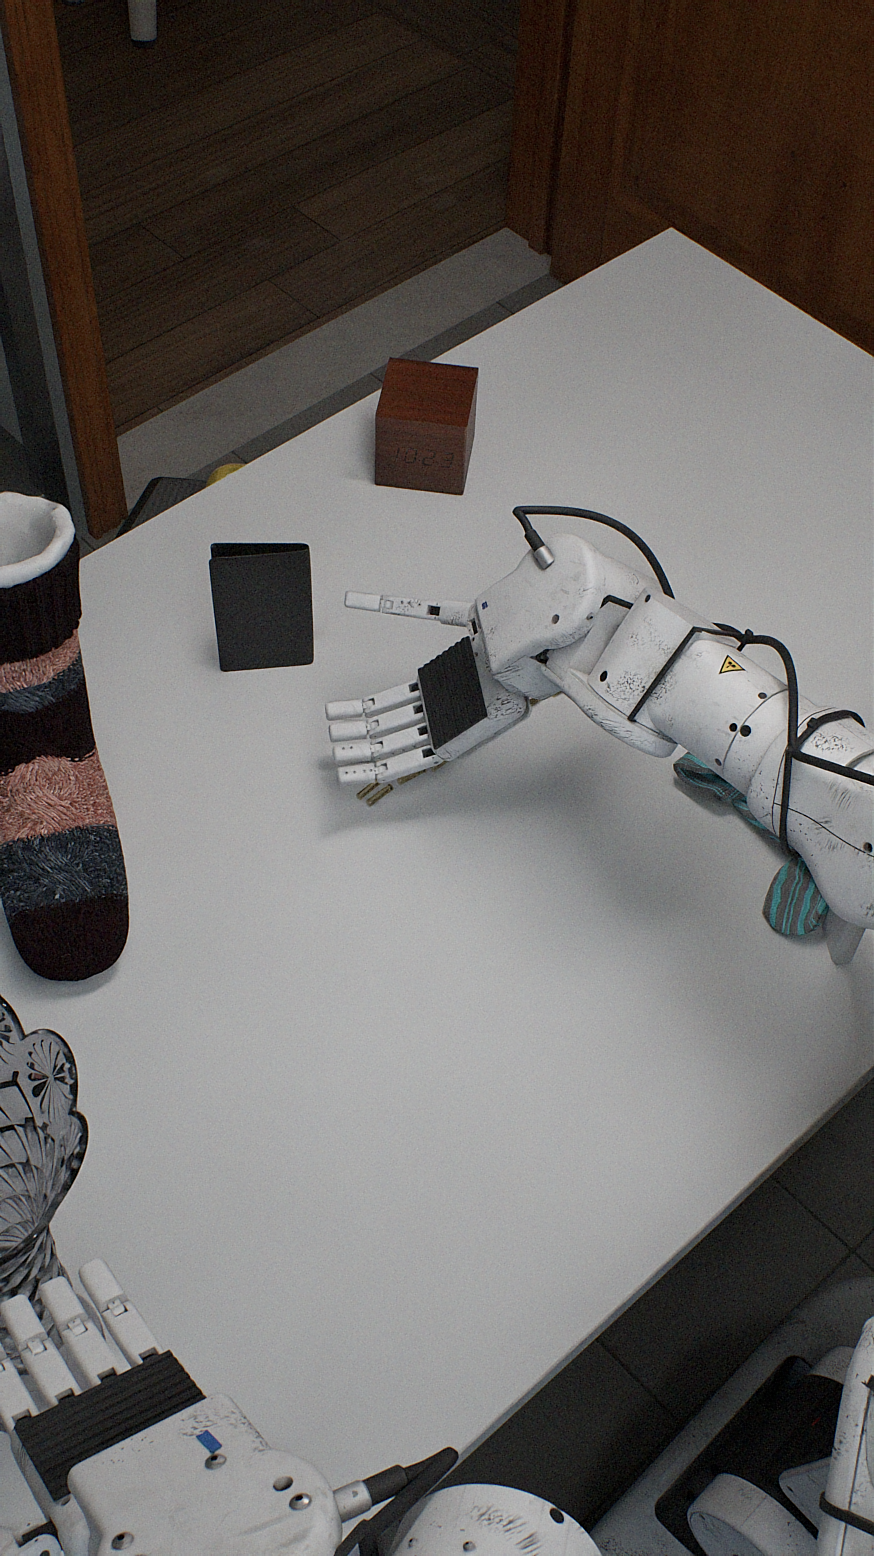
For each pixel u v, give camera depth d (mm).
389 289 3033
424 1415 1106
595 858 1376
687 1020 1290
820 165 2461
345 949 1318
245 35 3541
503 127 3358
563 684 1207
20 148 2102
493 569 1565
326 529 1589
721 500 1629
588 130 2781
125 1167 1204
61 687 1257
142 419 2807
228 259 3073
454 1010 1289
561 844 1383
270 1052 1263
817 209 2511
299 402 2843
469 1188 1203
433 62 3497
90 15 3577
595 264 2951
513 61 3509
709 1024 1288
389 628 1517
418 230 3142
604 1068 1263
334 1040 1270
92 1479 588
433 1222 1187
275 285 3031
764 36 2407
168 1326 1136
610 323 1785
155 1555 544
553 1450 1838
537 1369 1127
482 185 3235
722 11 2439
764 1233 1995
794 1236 1994
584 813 1403
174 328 2951
